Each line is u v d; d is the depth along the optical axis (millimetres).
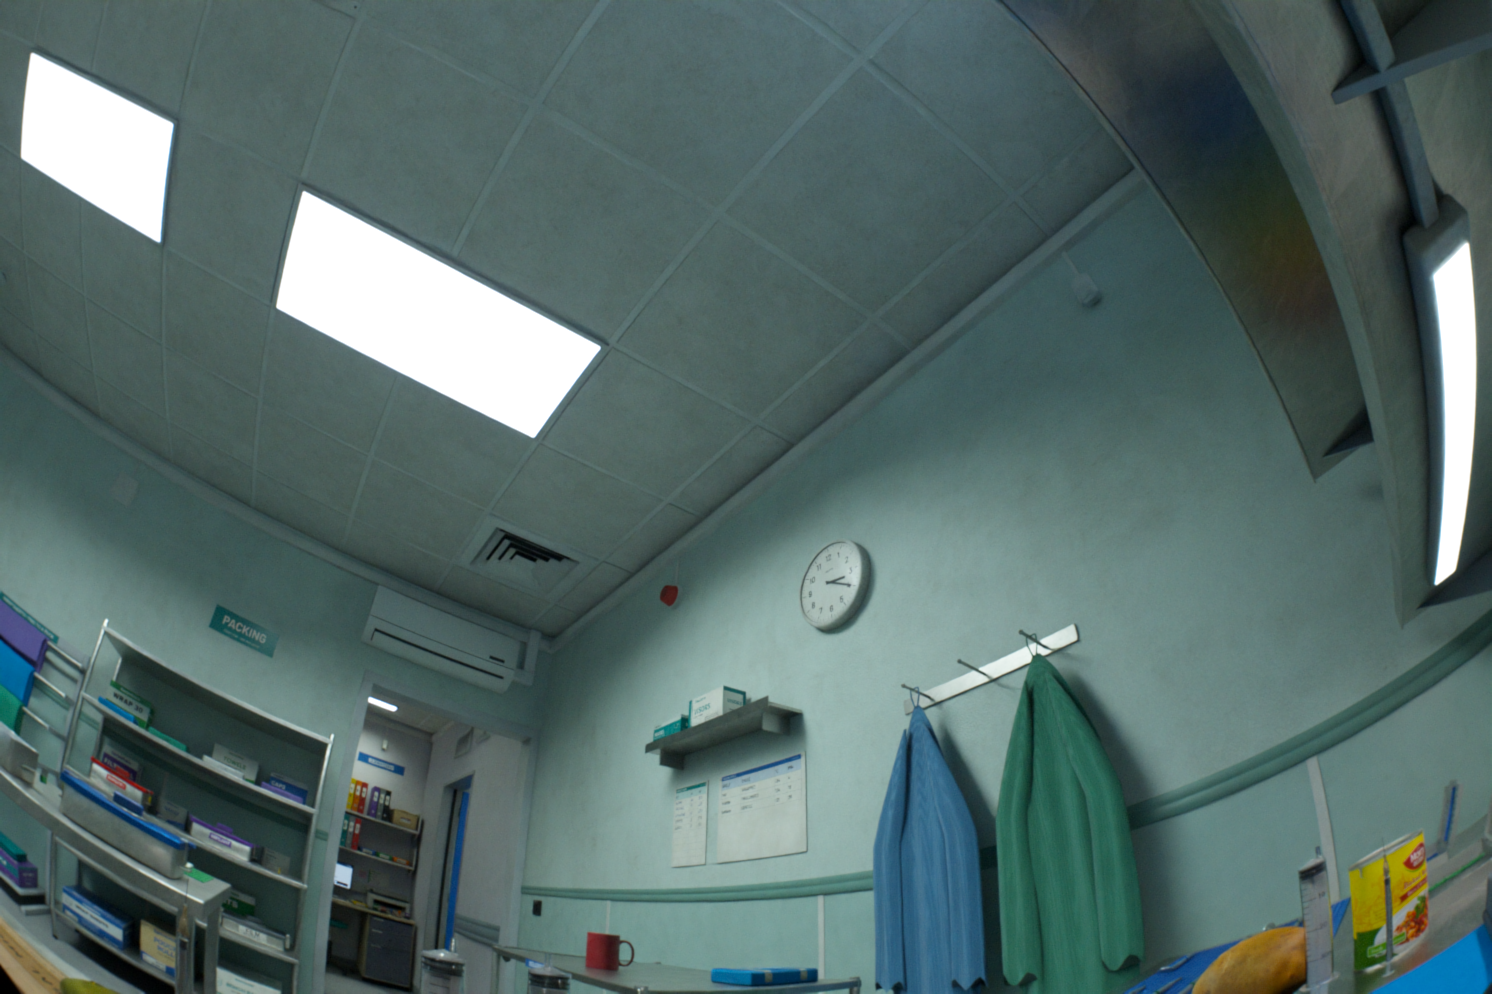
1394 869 225
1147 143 491
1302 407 734
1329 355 658
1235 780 823
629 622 3070
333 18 1233
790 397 2335
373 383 2262
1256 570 974
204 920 1414
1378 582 744
